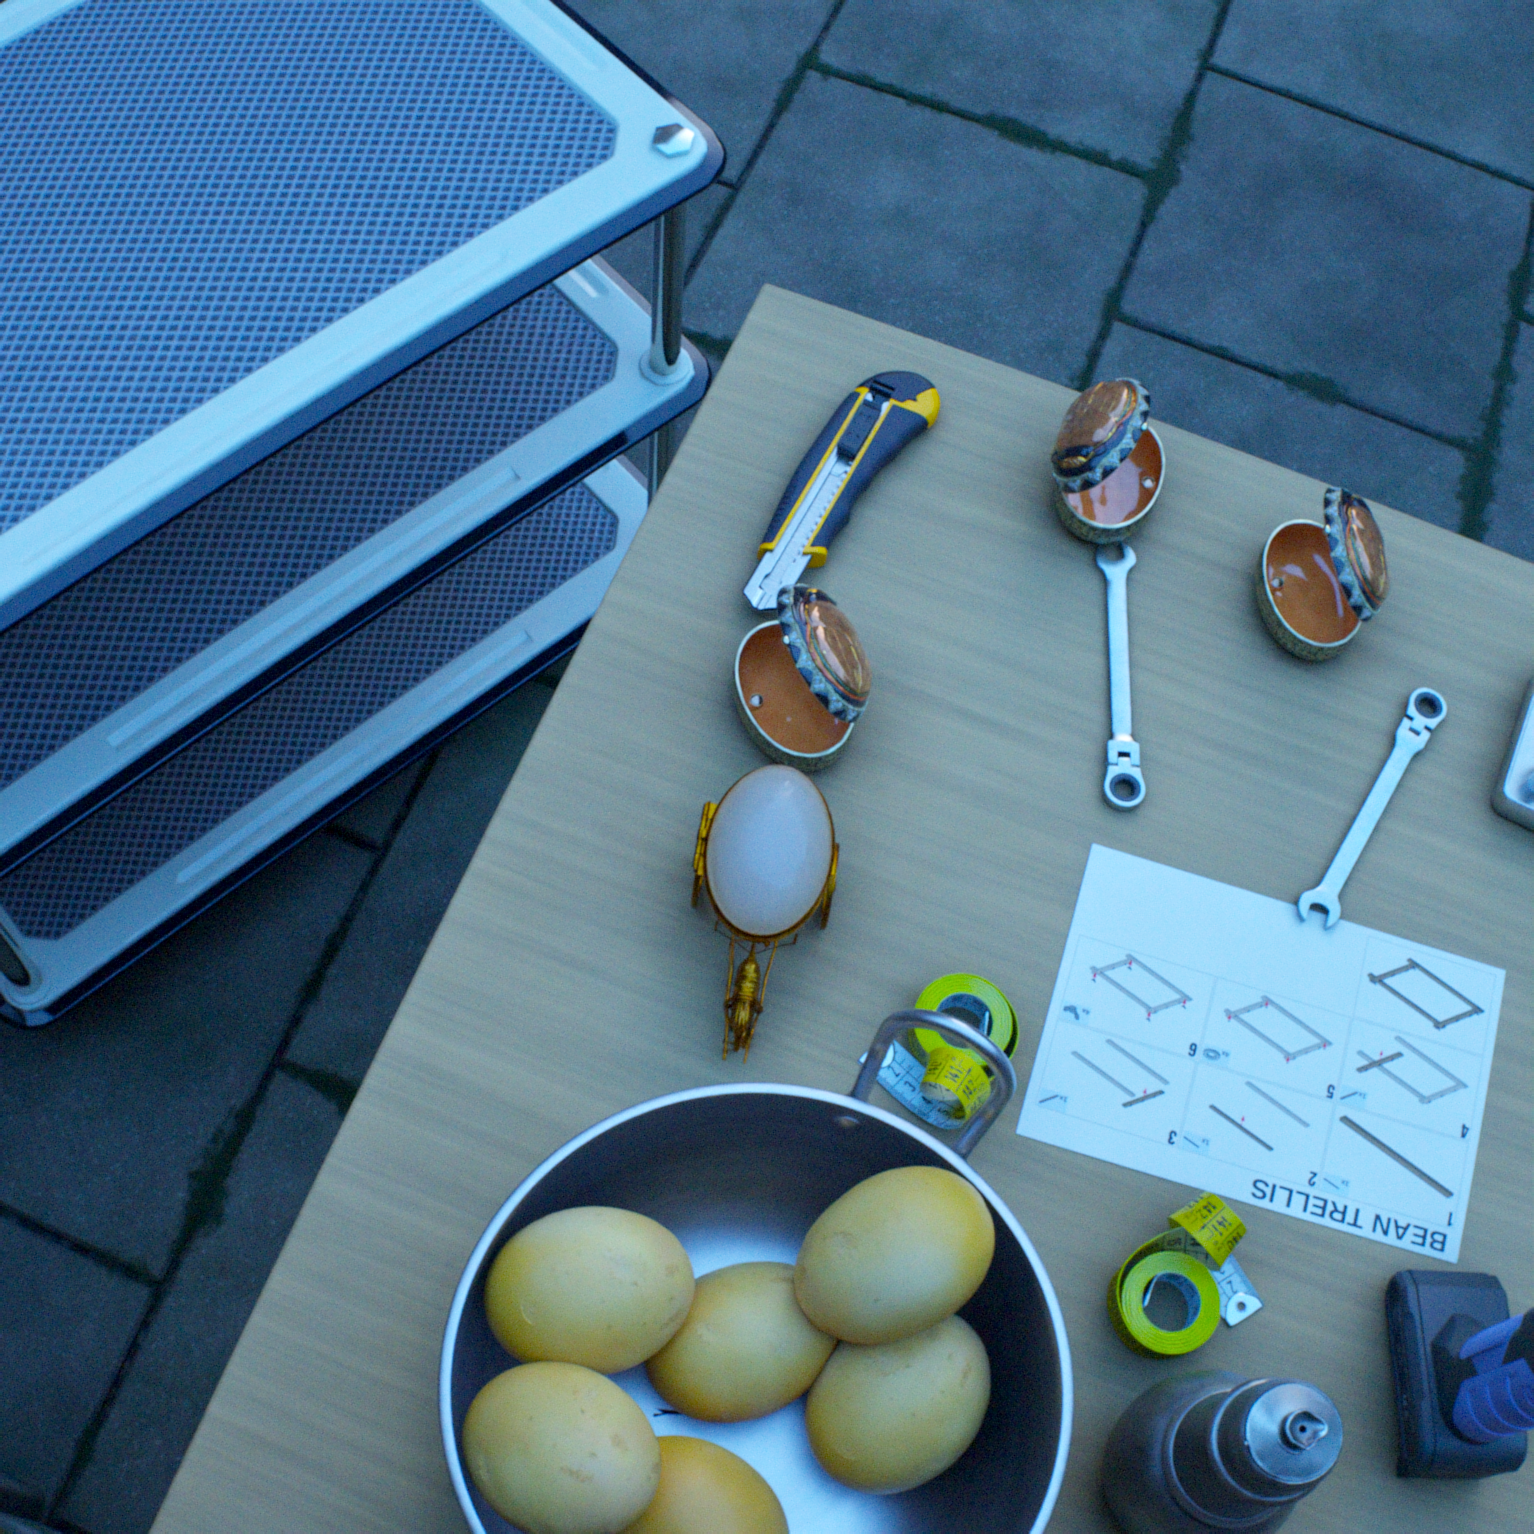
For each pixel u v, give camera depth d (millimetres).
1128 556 975
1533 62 2368
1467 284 2184
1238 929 895
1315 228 2203
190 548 1458
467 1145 830
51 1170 1641
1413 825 924
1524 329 2160
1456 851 920
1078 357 2092
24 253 1255
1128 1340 801
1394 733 946
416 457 1505
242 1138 1666
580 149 1318
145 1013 1709
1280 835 918
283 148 1305
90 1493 1523
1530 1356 684
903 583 965
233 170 1295
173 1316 1594
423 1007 855
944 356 1029
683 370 1547
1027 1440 743
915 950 881
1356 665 962
